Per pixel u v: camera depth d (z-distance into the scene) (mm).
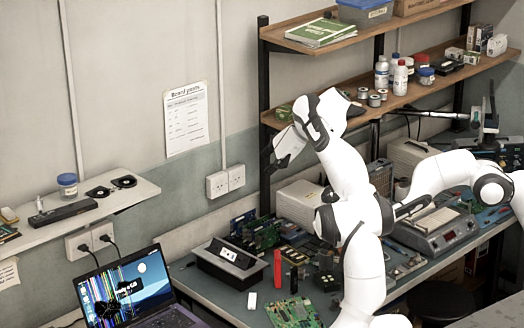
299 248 3359
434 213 3437
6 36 2569
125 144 3002
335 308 3026
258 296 3092
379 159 3605
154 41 2947
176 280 3186
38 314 2977
